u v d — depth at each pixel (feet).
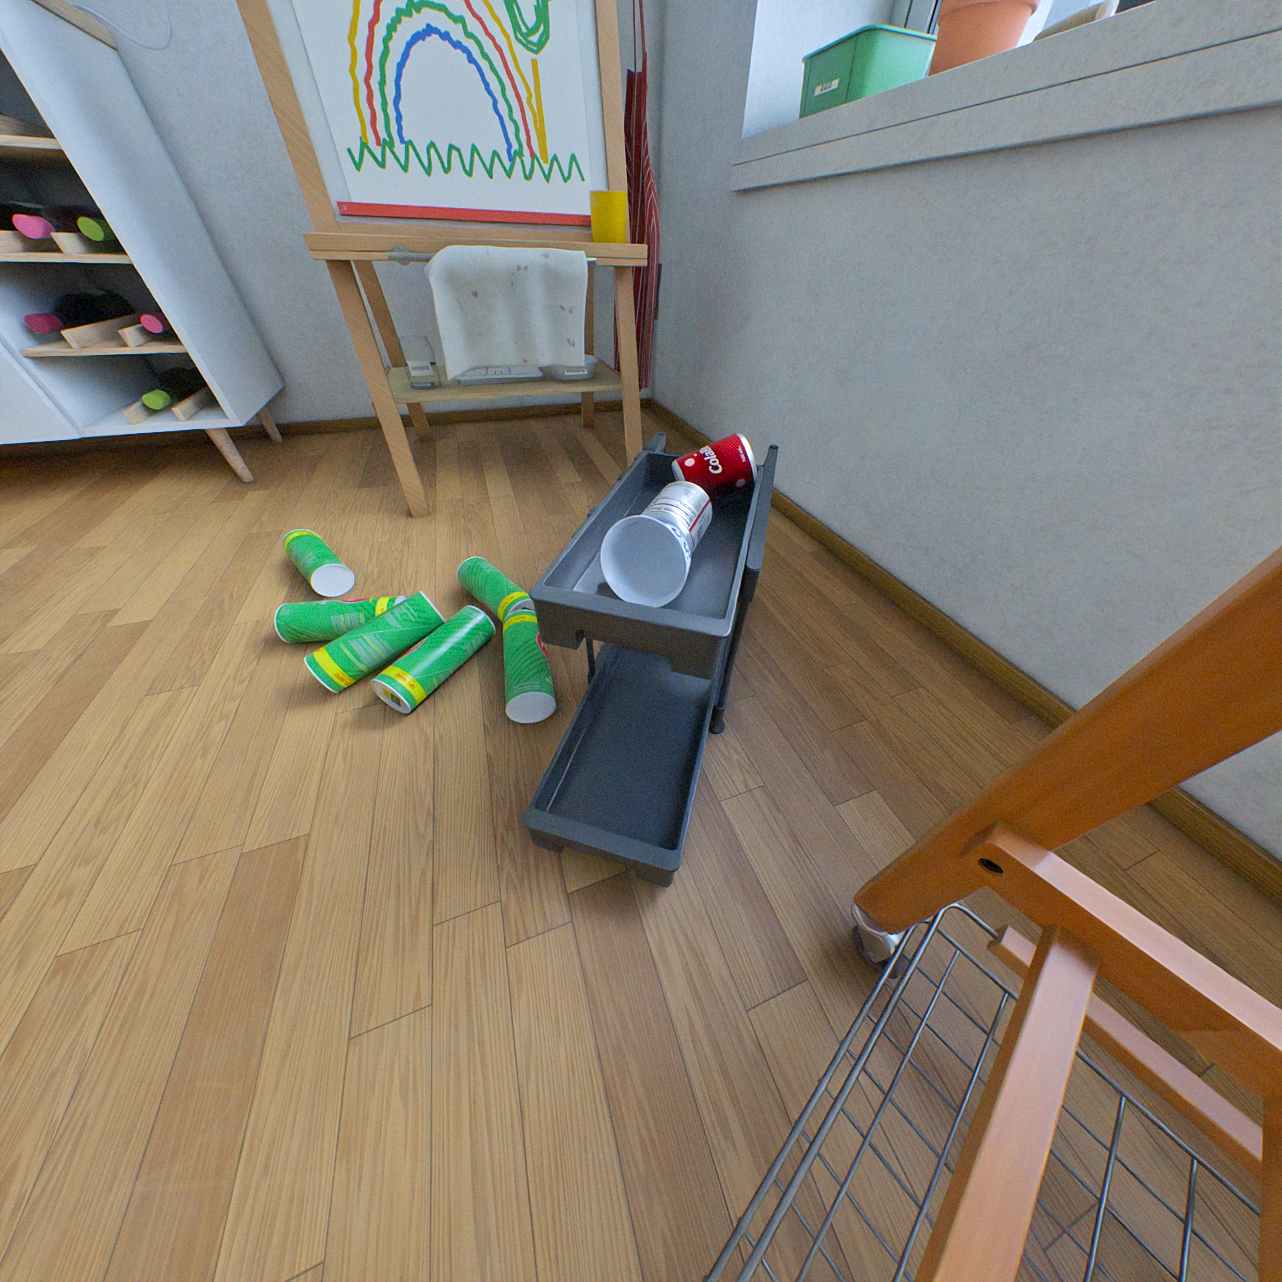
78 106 2.470
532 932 1.352
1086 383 1.649
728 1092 1.107
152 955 1.285
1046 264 1.683
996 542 2.079
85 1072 1.103
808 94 2.813
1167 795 1.662
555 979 1.267
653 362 5.429
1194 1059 1.175
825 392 2.883
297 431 4.611
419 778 1.728
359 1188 0.980
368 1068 1.122
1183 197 1.343
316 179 2.384
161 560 2.821
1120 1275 0.921
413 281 4.187
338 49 2.219
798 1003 1.241
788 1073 1.135
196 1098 1.075
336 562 2.521
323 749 1.815
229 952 1.295
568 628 1.135
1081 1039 1.199
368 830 1.572
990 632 2.201
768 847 1.564
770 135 2.760
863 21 2.921
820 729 1.956
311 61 2.208
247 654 2.212
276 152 3.426
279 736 1.856
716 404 4.226
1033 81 1.558
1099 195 1.510
